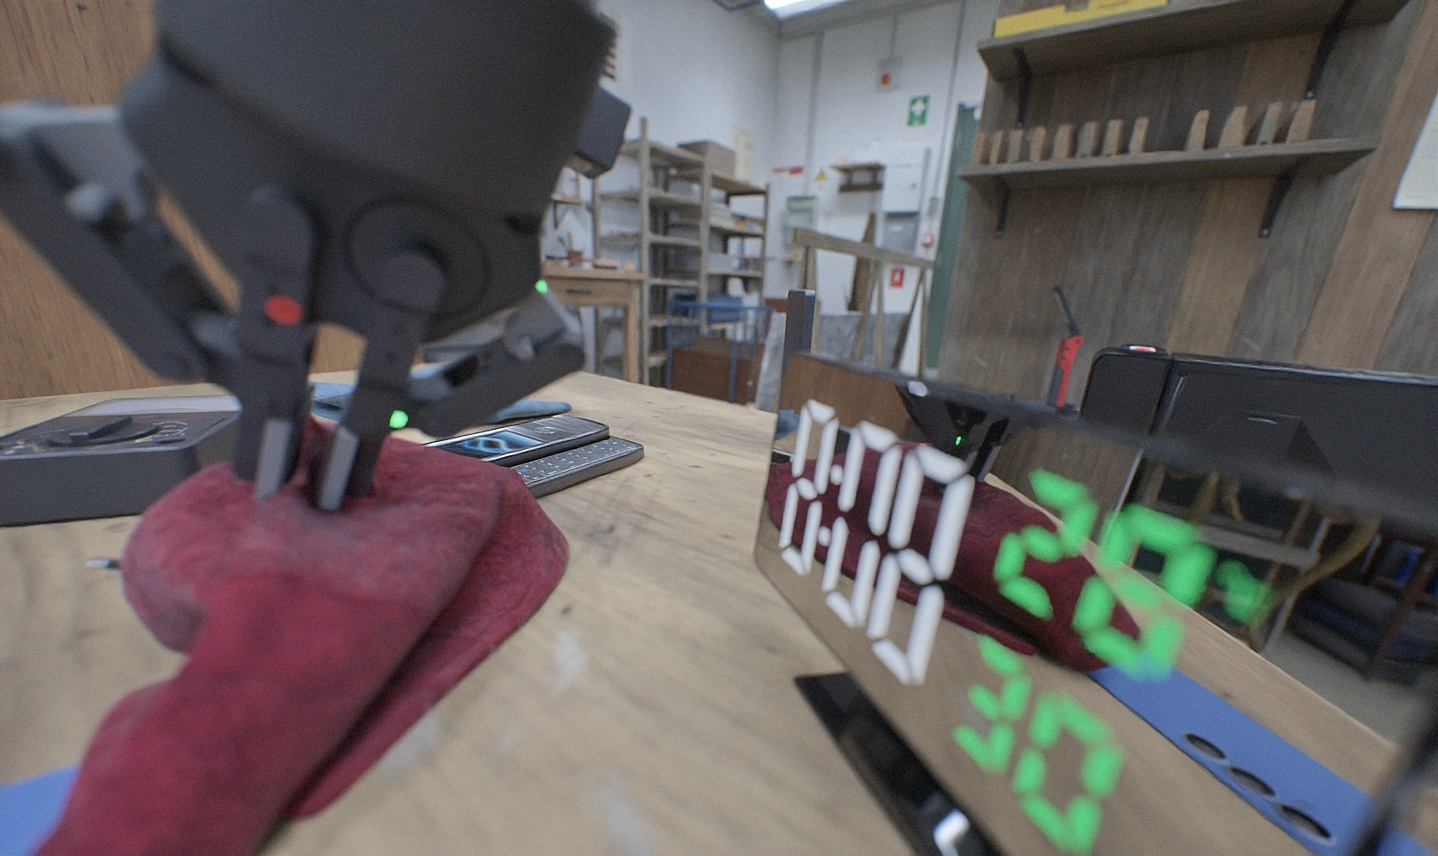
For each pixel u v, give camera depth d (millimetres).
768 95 4524
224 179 112
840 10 4150
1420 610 59
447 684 165
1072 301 1671
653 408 548
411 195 124
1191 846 77
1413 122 1216
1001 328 1806
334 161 116
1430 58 1184
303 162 114
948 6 3722
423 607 154
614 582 232
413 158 99
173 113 104
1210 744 75
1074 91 1561
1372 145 1090
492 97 99
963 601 115
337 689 127
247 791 109
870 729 147
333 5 83
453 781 138
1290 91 1315
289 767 116
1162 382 263
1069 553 94
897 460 135
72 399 458
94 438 261
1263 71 1335
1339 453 237
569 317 171
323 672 125
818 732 160
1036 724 99
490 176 109
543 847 124
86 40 547
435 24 88
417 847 122
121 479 258
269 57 86
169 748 100
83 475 251
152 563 148
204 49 87
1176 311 1529
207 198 114
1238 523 73
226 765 106
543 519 242
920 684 126
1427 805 58
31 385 553
